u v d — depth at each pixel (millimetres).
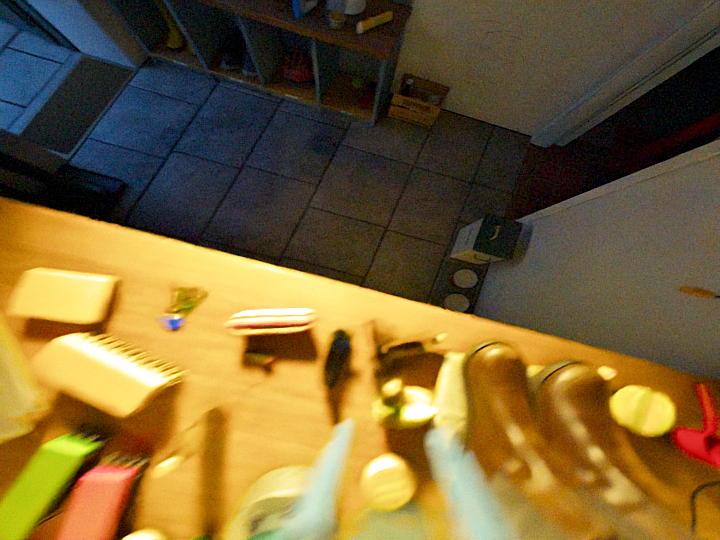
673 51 934
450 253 1371
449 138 1488
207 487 324
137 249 361
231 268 371
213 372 346
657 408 355
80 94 1291
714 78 1802
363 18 1003
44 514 278
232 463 331
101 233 359
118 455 319
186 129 1333
